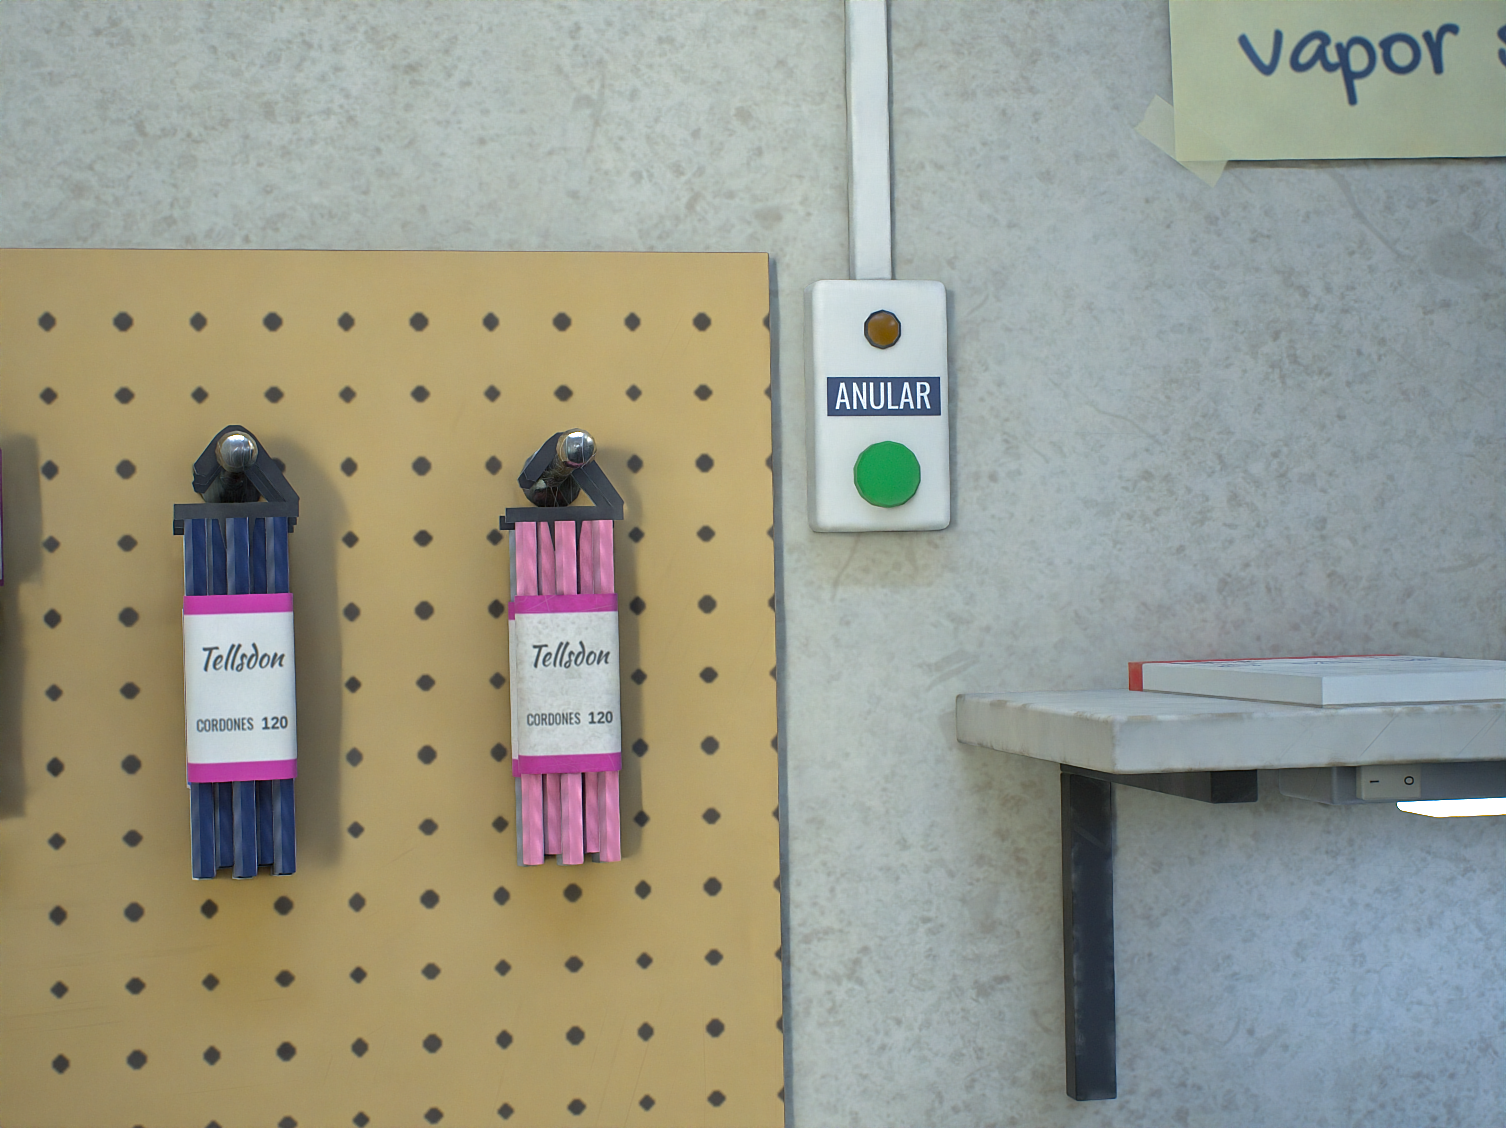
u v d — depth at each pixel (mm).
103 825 940
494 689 969
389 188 980
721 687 986
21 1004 934
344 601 958
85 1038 939
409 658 963
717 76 1005
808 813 1011
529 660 936
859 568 1016
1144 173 1040
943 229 1023
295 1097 954
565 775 939
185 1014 946
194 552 898
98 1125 940
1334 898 1055
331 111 976
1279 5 1049
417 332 964
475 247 986
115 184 960
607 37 997
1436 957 1064
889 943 1018
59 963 937
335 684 957
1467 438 1068
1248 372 1049
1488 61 1067
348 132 977
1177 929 1041
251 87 970
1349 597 1057
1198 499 1044
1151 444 1040
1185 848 1042
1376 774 910
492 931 968
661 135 1001
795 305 1011
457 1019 966
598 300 978
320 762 956
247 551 899
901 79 1020
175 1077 945
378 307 961
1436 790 921
